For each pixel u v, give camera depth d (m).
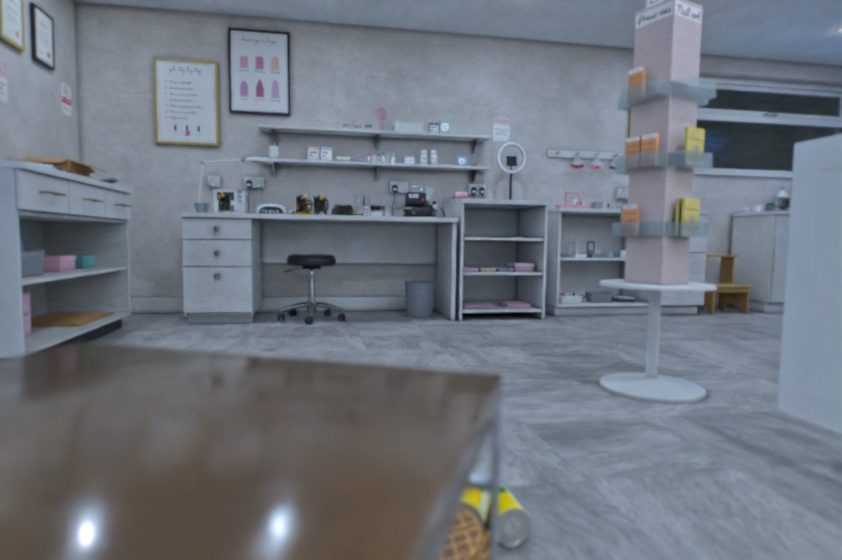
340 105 4.302
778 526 1.132
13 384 0.544
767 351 2.984
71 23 3.856
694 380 2.332
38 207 2.352
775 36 4.395
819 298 1.387
